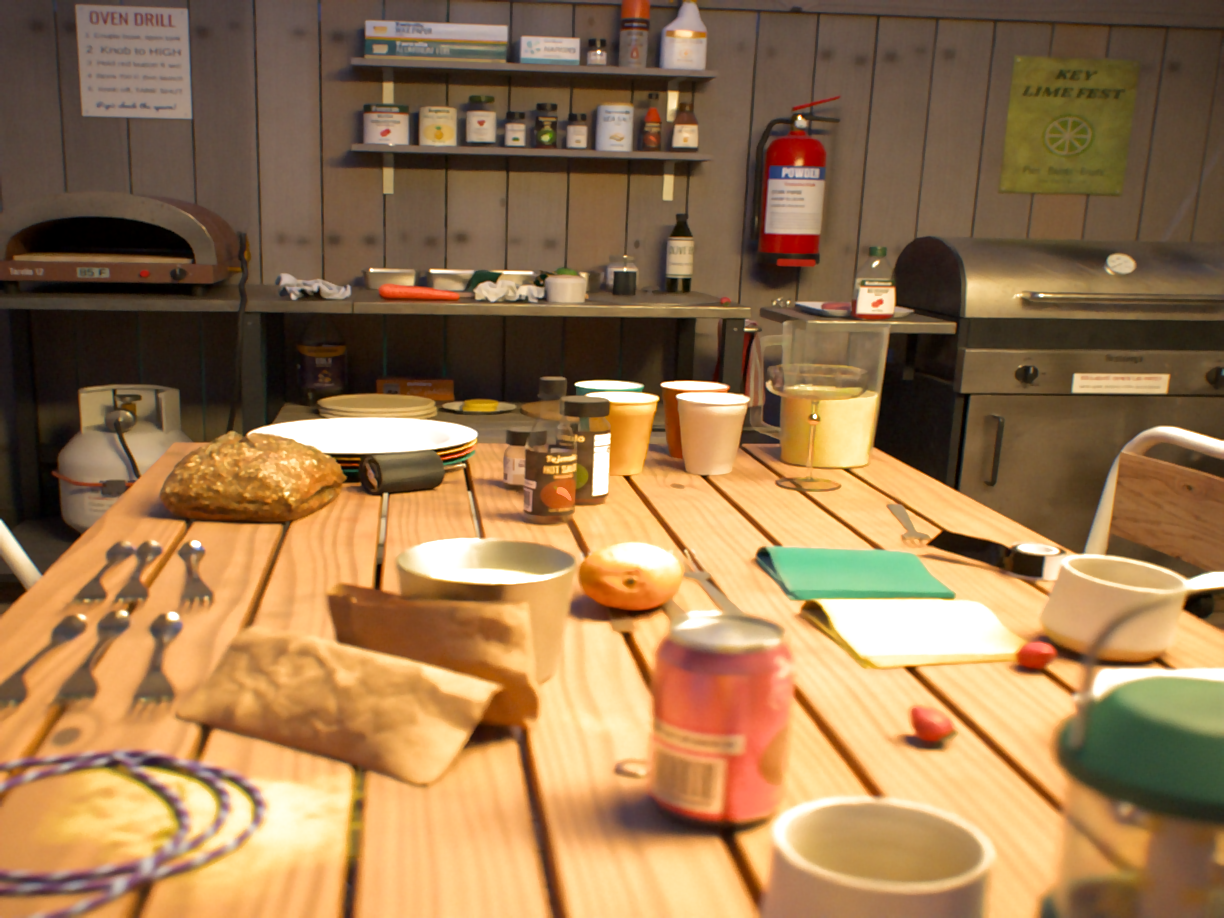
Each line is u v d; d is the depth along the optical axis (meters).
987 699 0.872
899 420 3.242
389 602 0.843
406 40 3.226
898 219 3.571
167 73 3.272
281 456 1.321
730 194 3.506
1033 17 3.448
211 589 1.064
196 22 3.254
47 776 0.725
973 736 0.810
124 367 3.456
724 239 3.536
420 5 3.298
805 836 0.581
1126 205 3.630
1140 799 0.463
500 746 0.779
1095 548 1.603
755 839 0.671
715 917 0.596
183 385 3.485
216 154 3.340
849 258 3.586
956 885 0.515
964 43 3.467
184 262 2.910
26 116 3.269
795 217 3.368
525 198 3.451
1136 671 0.815
